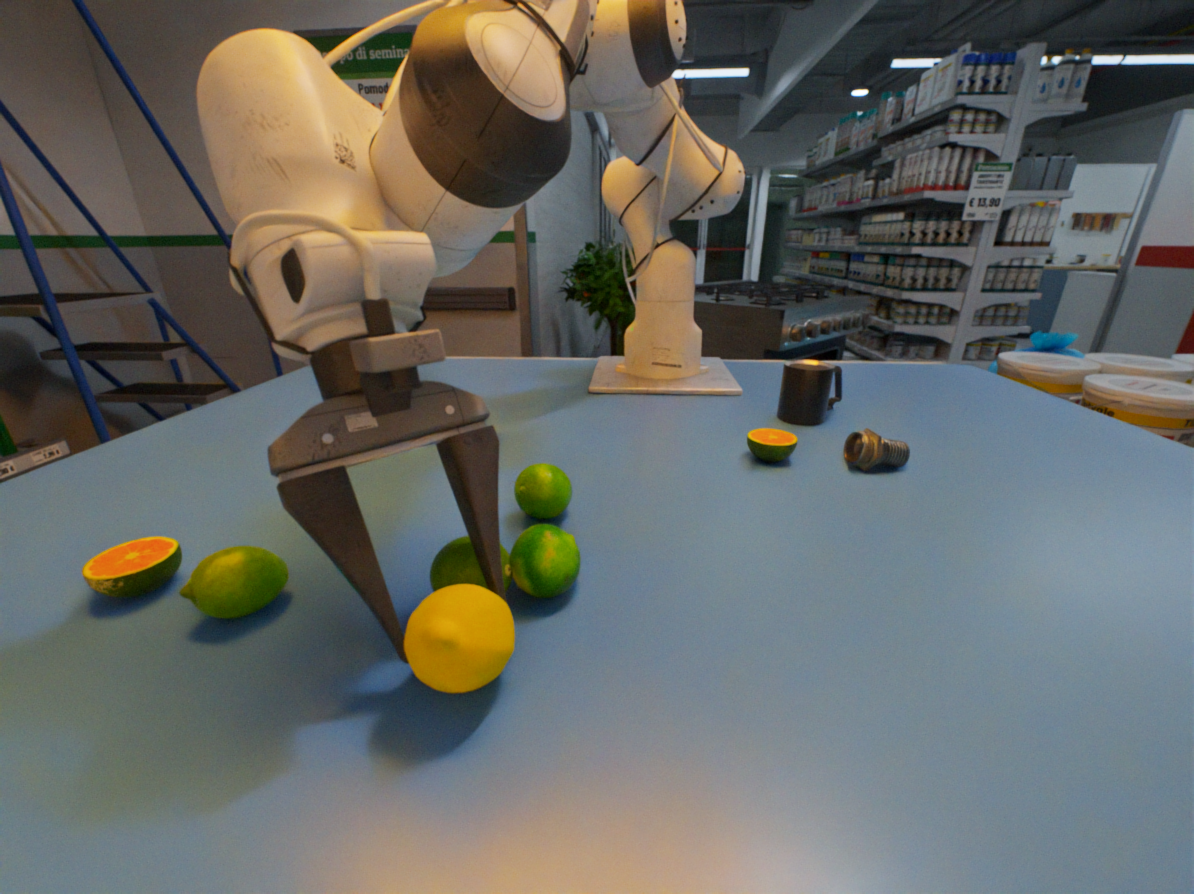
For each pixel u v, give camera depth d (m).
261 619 0.369
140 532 0.481
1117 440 0.690
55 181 2.016
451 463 0.329
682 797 0.249
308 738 0.279
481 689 0.310
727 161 0.809
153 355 1.802
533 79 0.275
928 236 3.012
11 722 0.288
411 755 0.270
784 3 5.736
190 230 2.379
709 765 0.264
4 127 1.842
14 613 0.374
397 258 0.249
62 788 0.253
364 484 0.575
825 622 0.363
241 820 0.239
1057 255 6.365
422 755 0.270
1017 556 0.437
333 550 0.277
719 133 10.254
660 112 0.715
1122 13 7.581
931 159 2.862
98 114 2.168
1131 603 0.379
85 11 1.484
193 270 2.453
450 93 0.260
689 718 0.290
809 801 0.246
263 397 0.905
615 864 0.222
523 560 0.367
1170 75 7.670
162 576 0.388
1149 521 0.489
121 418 2.314
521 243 2.285
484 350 2.495
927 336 3.475
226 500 0.541
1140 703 0.296
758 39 8.490
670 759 0.267
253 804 0.246
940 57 6.483
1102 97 8.839
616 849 0.227
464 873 0.219
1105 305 4.218
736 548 0.452
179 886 0.214
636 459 0.637
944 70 2.846
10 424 1.894
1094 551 0.443
